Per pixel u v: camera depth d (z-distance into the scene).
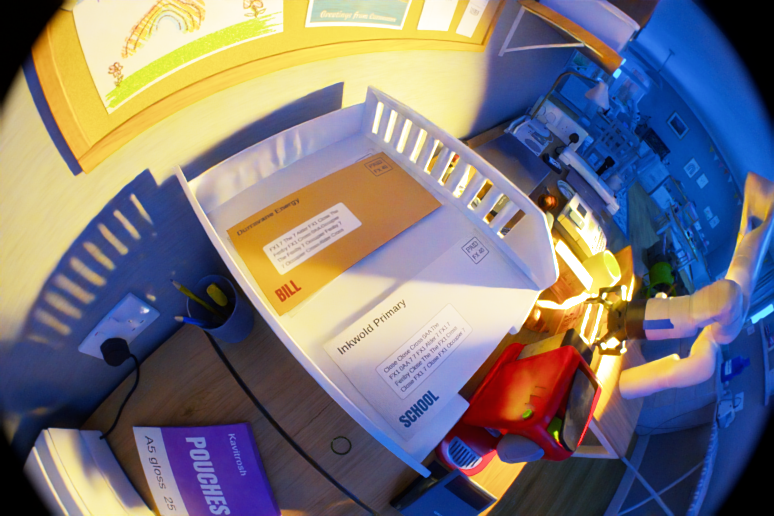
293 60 0.194
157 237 0.233
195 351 0.342
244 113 0.221
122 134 0.113
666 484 0.480
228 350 0.359
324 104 0.296
